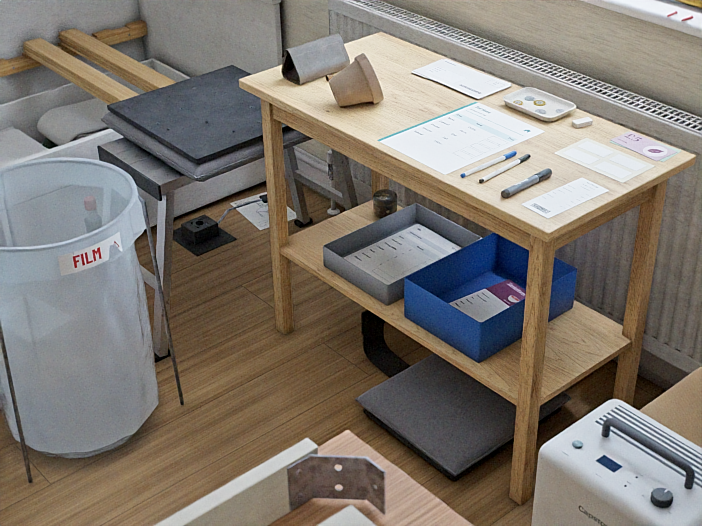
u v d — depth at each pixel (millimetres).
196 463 2567
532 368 2224
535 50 2702
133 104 2913
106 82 3503
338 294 3151
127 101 2931
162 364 2889
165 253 2772
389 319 2569
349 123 2396
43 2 3828
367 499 1366
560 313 2558
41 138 3916
